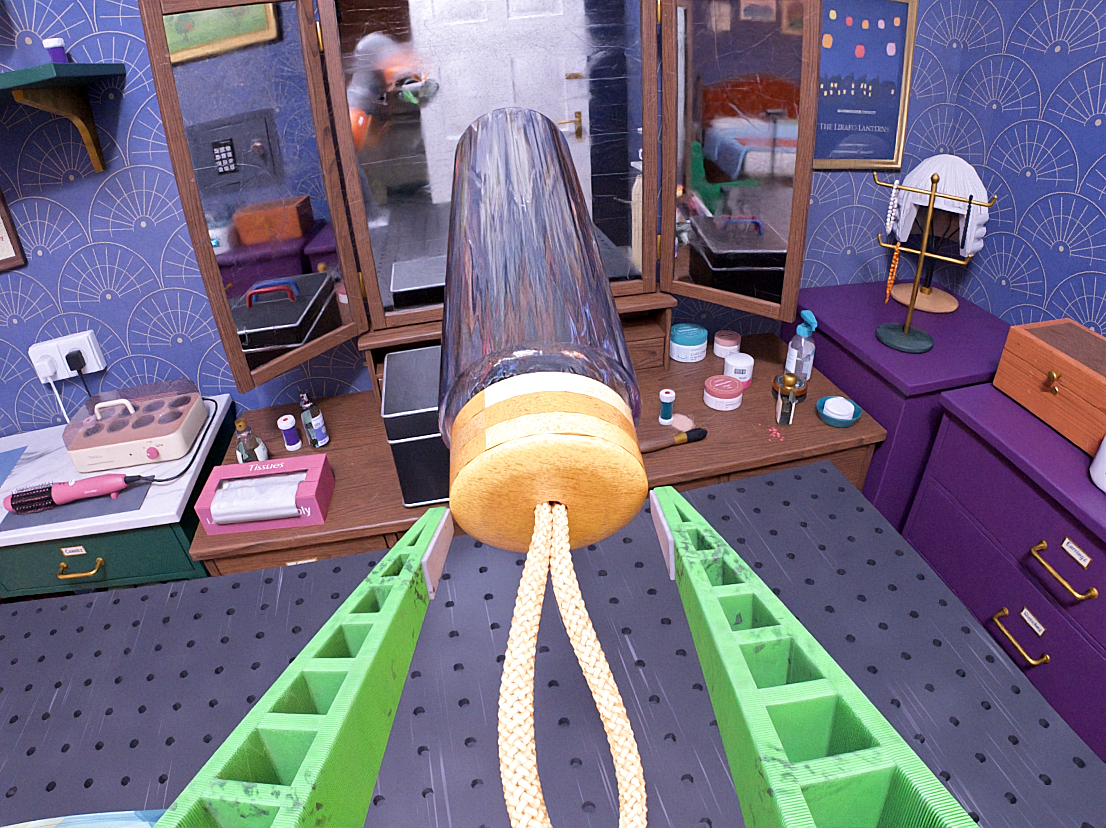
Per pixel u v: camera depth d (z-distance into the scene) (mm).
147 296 1127
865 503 862
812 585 742
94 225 1022
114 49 863
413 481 944
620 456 132
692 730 591
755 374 1276
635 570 793
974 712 552
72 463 1060
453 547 851
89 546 933
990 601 902
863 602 708
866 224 1361
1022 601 827
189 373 1237
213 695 644
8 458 1092
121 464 1020
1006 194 1144
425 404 890
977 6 1067
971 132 1197
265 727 70
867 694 598
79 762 550
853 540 809
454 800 542
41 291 1057
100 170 958
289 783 73
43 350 1091
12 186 933
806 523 840
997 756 504
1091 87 884
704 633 89
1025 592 820
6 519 904
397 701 93
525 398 135
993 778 486
